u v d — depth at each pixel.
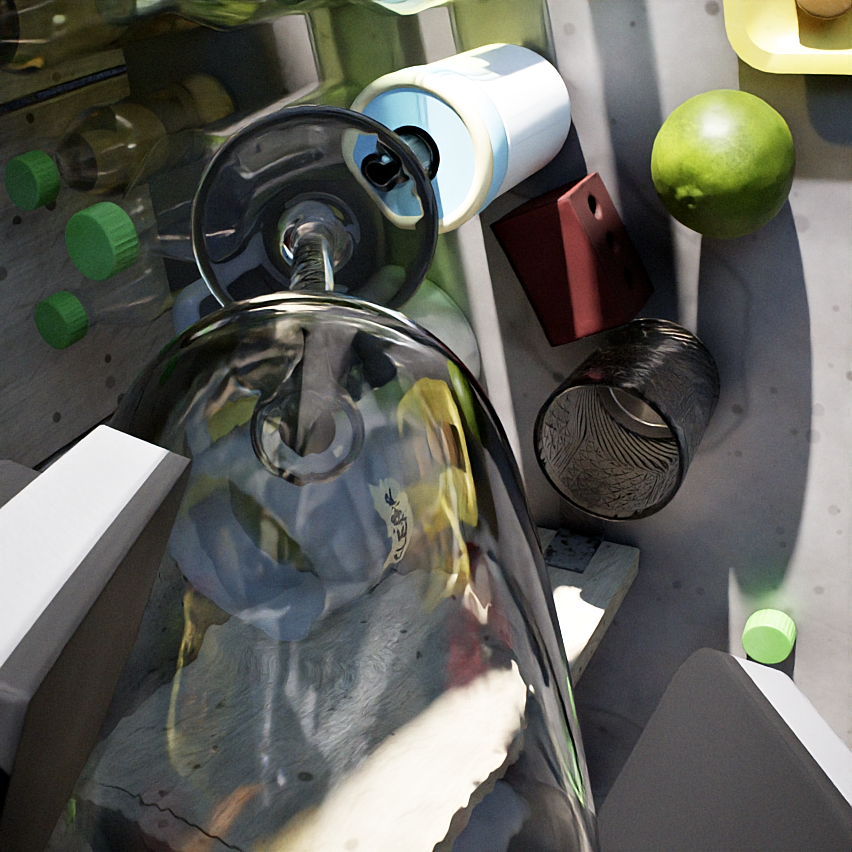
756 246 0.488
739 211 0.415
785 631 0.577
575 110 0.502
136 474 0.056
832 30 0.409
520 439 0.629
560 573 0.605
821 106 0.434
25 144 0.582
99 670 0.051
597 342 0.566
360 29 0.541
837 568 0.553
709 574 0.604
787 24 0.420
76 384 0.661
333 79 0.567
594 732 0.730
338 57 0.557
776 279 0.491
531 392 0.607
